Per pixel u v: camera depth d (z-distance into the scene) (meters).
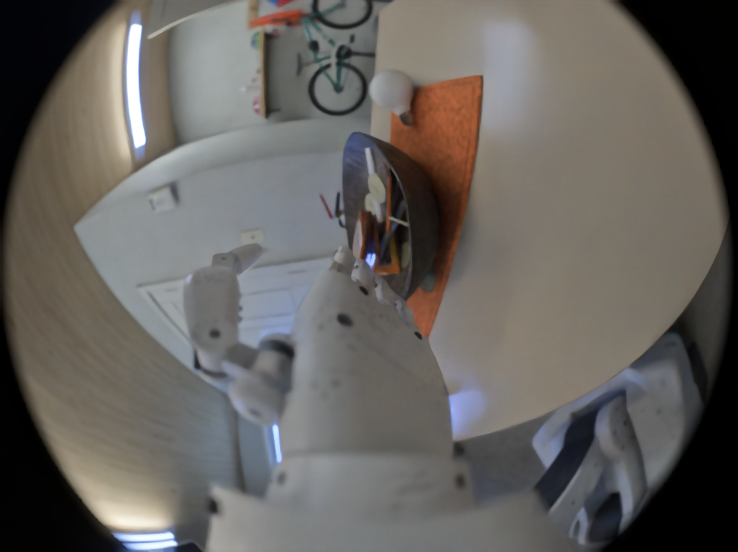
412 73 0.299
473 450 1.231
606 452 0.126
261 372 0.051
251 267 1.033
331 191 0.896
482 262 0.254
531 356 0.180
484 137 0.203
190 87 1.222
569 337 0.135
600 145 0.080
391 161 0.244
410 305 0.492
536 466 0.620
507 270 0.213
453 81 0.211
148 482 0.389
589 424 0.219
